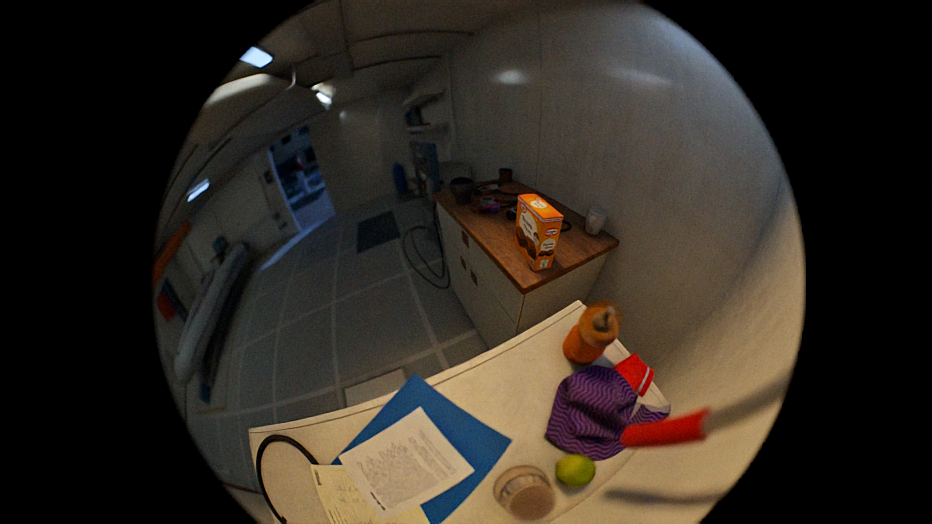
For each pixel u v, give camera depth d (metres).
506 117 0.937
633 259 0.660
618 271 0.754
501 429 0.273
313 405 0.947
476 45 0.690
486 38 0.590
